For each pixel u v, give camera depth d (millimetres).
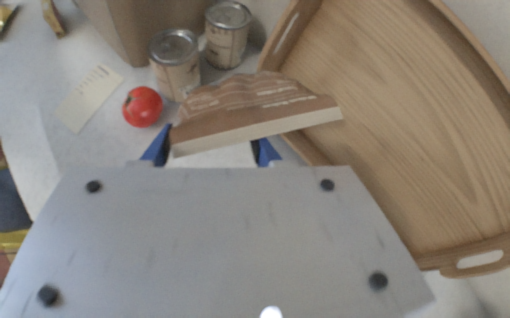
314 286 56
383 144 307
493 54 152
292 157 395
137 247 59
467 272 229
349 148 353
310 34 290
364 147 332
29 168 305
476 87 180
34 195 294
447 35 177
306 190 89
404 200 327
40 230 54
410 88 239
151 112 325
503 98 162
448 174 253
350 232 73
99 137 348
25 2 410
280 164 117
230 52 379
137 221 67
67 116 346
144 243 61
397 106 263
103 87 374
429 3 171
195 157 367
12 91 335
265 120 149
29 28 387
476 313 353
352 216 79
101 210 67
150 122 336
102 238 59
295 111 153
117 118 364
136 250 58
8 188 637
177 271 55
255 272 58
